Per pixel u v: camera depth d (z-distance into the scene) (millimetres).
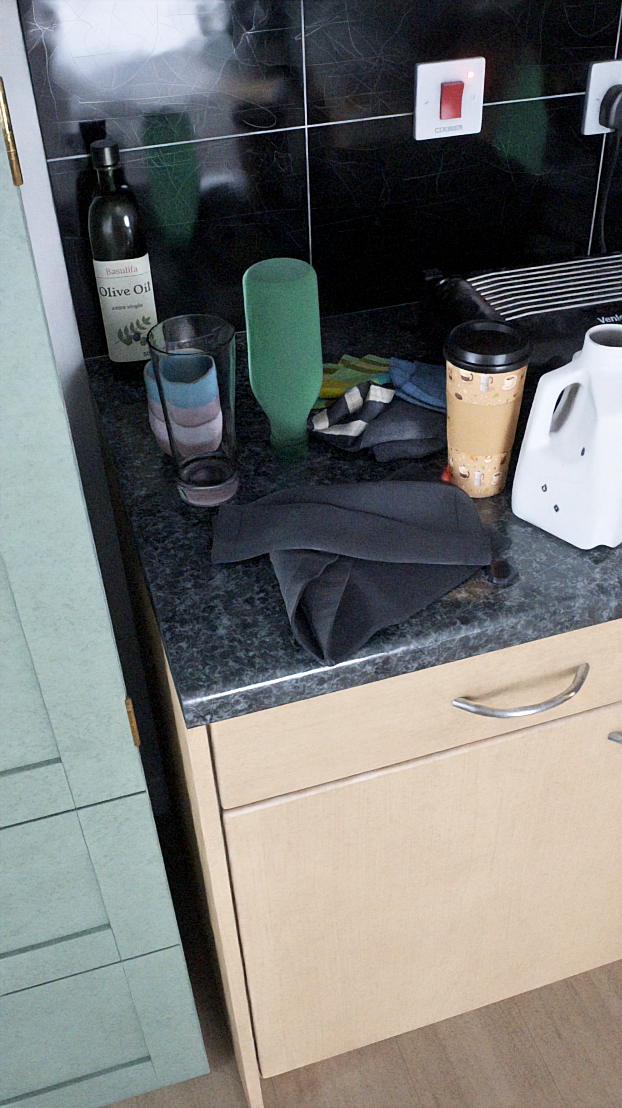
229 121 1132
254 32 1083
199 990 1557
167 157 1135
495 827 1097
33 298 669
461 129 1210
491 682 942
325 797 971
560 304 1077
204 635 861
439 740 972
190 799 1038
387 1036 1330
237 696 821
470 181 1265
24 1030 1209
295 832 991
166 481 1042
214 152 1148
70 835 1006
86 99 1073
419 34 1136
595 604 889
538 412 899
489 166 1260
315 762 935
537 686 968
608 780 1110
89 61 1051
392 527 938
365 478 1034
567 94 1234
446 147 1228
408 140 1208
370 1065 1459
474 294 1112
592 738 1050
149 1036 1290
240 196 1188
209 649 848
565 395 946
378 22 1115
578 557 925
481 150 1244
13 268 653
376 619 849
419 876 1110
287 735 900
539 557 927
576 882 1230
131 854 1053
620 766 1100
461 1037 1486
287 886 1044
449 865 1116
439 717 950
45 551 793
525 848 1144
